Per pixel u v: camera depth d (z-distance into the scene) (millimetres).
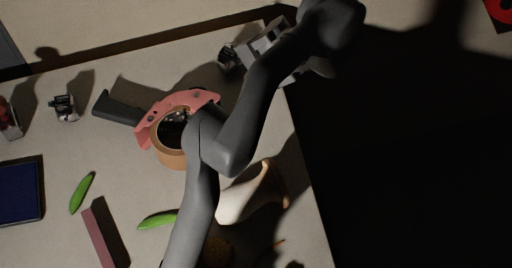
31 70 1606
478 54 1970
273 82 962
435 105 2166
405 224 2301
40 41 1520
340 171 2383
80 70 1514
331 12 1025
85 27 1515
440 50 1908
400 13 1726
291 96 1936
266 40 1223
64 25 1495
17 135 1449
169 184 1404
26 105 1491
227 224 1337
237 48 1289
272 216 1365
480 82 2107
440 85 2069
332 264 1323
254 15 1608
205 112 963
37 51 1545
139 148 1437
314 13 1027
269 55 974
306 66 1160
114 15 1503
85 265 1353
